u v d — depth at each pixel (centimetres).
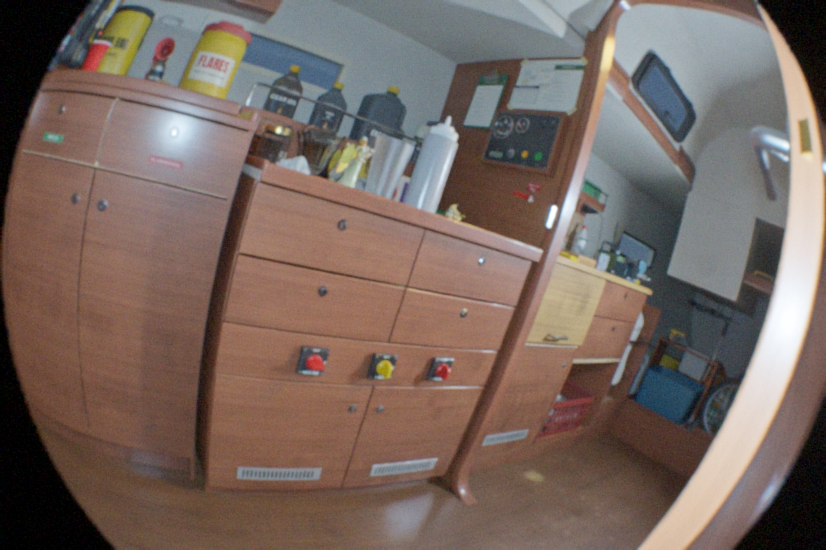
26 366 51.5
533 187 136.0
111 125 61.0
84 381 67.9
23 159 43.1
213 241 82.5
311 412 98.5
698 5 86.7
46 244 56.1
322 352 94.4
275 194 79.9
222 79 107.8
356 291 96.5
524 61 147.9
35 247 53.5
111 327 71.6
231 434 87.3
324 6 141.5
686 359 211.4
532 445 171.8
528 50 139.7
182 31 112.3
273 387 90.9
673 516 13.1
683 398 194.8
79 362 66.9
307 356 92.5
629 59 139.1
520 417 157.2
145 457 84.4
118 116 61.5
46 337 58.6
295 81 133.4
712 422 177.8
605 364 203.3
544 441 177.2
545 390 161.3
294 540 86.3
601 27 118.7
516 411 154.1
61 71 43.6
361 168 135.7
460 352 120.8
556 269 139.0
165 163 71.5
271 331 87.3
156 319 78.4
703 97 164.0
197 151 75.0
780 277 12.0
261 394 89.6
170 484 83.4
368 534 99.7
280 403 93.0
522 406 155.3
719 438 12.9
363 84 160.3
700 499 12.3
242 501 93.1
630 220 280.2
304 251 86.9
